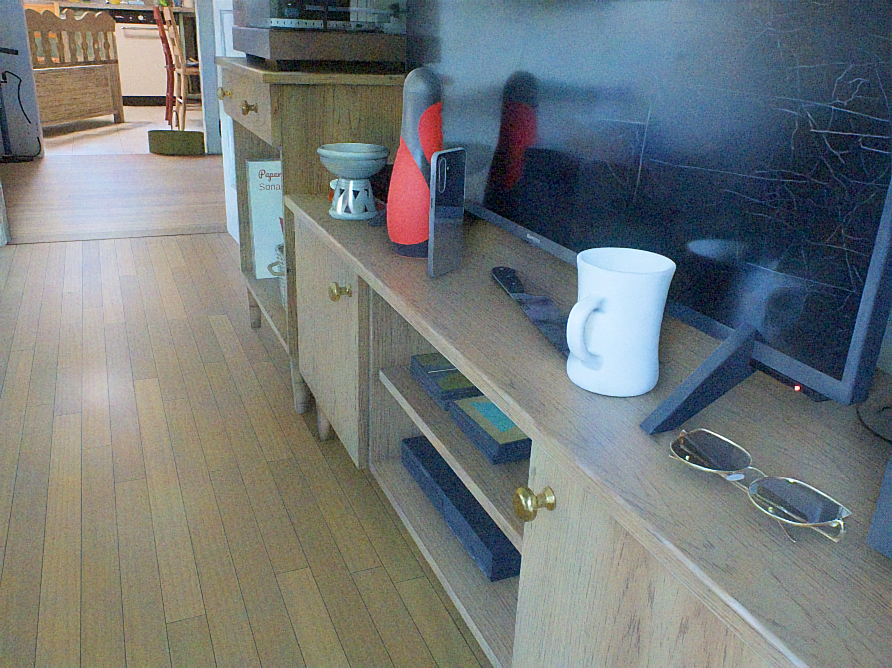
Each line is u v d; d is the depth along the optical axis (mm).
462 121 1155
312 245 1410
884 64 532
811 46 584
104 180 4207
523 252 1191
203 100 5070
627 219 814
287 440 1676
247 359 2067
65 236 3110
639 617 586
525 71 972
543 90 938
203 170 4604
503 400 724
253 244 2156
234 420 1750
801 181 606
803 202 606
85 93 6025
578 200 894
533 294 1002
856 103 554
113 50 6243
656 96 751
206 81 5006
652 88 755
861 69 548
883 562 510
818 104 584
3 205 2956
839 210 577
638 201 794
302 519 1412
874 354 583
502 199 1065
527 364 790
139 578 1246
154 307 2406
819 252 597
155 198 3844
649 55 754
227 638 1133
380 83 1571
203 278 2694
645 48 758
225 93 1924
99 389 1866
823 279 597
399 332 1217
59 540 1327
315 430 1722
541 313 911
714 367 664
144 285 2598
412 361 1199
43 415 1735
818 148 588
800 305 620
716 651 509
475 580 1017
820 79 580
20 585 1219
